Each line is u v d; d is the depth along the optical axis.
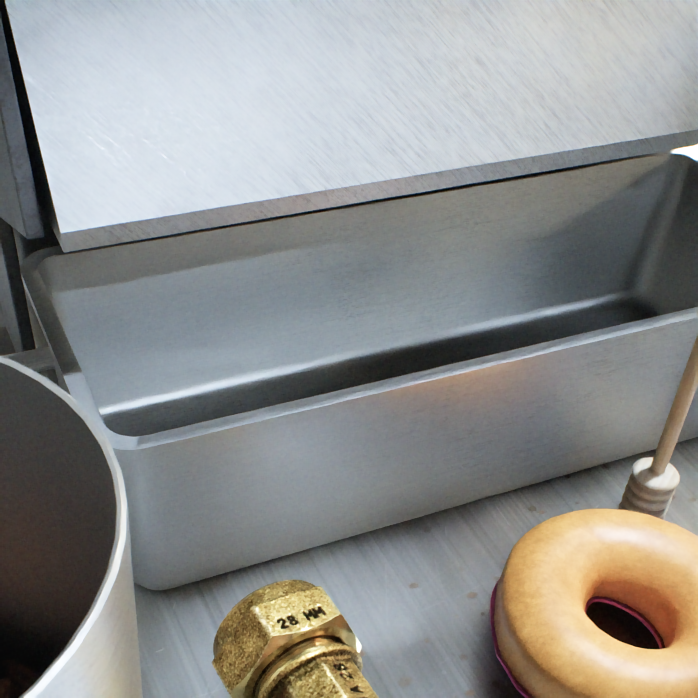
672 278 0.546
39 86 0.312
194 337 0.465
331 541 0.423
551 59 0.379
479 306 0.528
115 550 0.192
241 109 0.338
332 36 0.345
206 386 0.484
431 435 0.399
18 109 0.310
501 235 0.504
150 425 0.467
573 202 0.510
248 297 0.463
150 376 0.468
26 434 0.243
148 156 0.329
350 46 0.348
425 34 0.358
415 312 0.512
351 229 0.464
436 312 0.518
